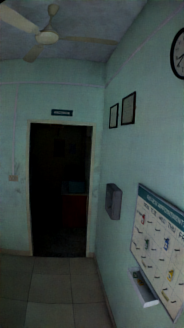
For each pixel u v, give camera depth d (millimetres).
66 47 2053
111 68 2221
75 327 1545
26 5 1057
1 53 1991
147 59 1143
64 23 1458
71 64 2459
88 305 1923
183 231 730
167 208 886
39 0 1017
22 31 1516
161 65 955
